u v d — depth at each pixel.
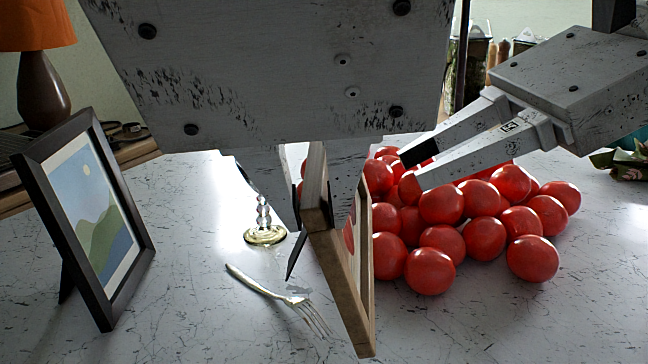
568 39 0.449
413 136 1.166
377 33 0.188
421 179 0.405
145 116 0.218
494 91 0.451
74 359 0.537
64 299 0.632
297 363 0.525
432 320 0.582
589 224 0.776
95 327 0.583
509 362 0.520
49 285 0.661
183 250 0.733
